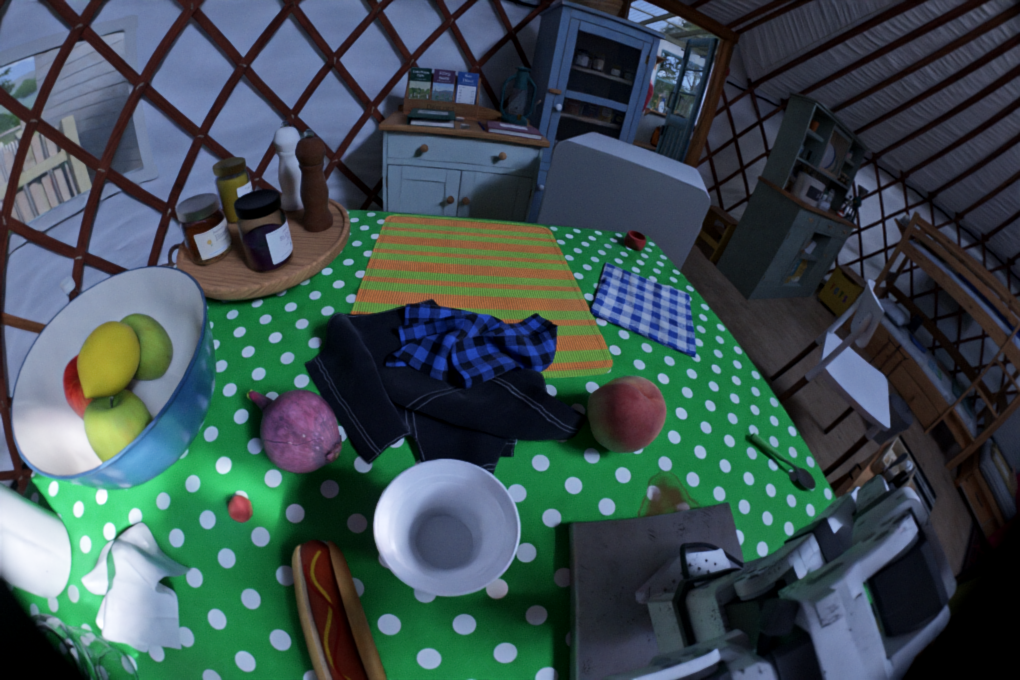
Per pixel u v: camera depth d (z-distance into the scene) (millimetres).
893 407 748
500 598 150
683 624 78
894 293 1545
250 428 223
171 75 654
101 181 524
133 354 155
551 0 1555
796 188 1537
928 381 813
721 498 219
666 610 100
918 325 1169
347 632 97
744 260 1981
